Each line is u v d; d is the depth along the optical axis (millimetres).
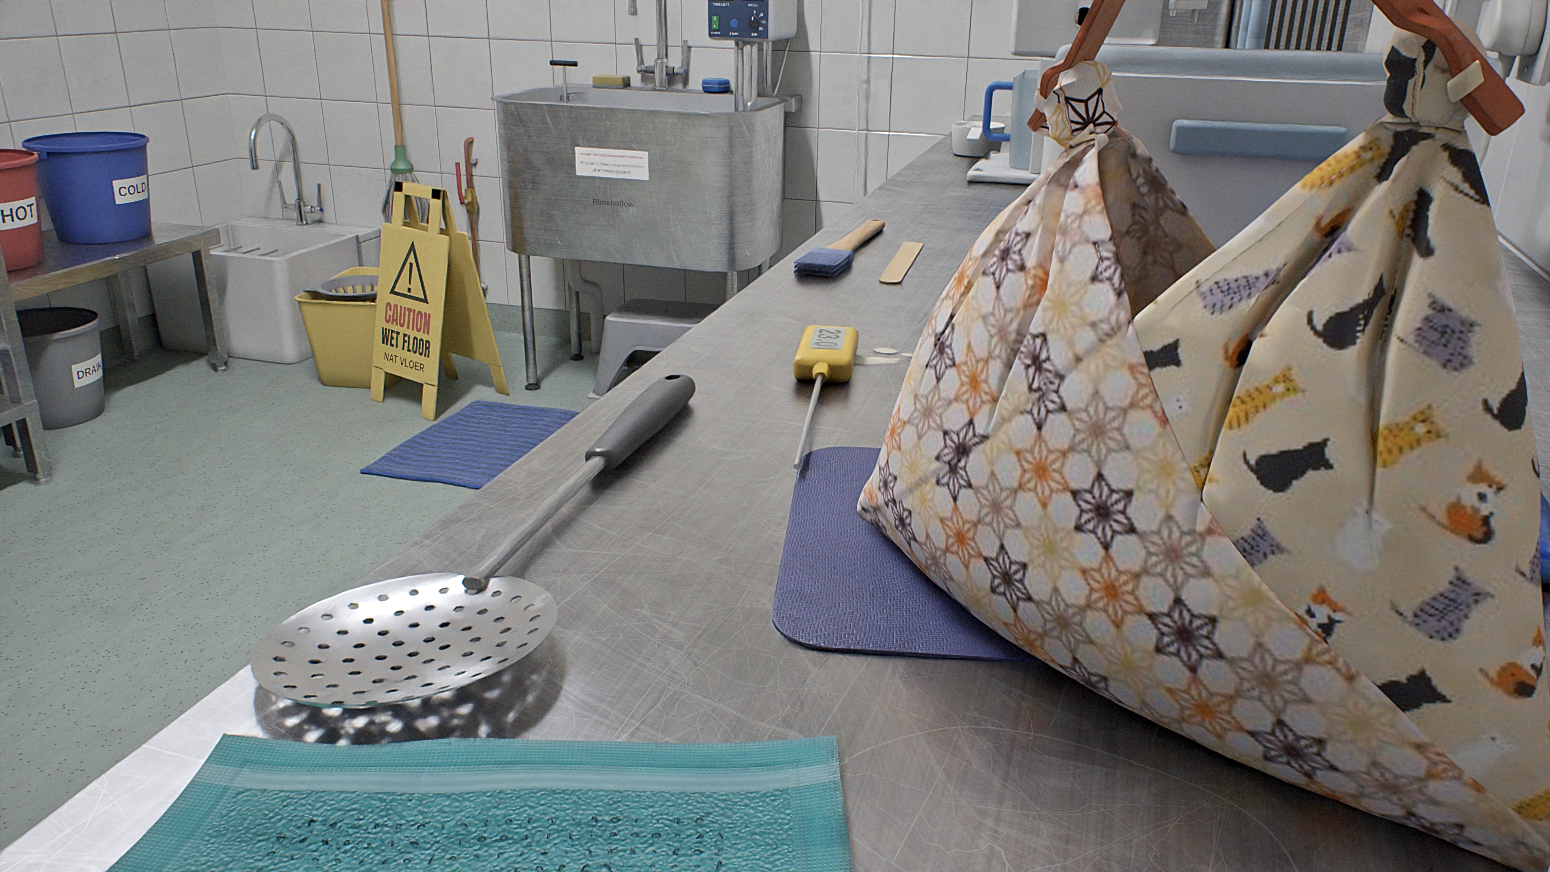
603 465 582
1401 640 327
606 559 508
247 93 3857
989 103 1441
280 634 436
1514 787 329
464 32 3569
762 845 339
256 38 3777
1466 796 335
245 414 3192
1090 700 417
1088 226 378
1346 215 332
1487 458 314
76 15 3312
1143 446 361
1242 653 352
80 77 3347
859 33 3189
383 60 3678
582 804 354
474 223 3743
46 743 1865
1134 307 445
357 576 2374
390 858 333
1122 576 374
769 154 3119
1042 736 397
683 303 3456
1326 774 355
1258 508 340
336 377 3387
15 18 3140
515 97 3232
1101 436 372
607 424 655
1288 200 335
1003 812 361
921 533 459
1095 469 375
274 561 2427
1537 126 1073
